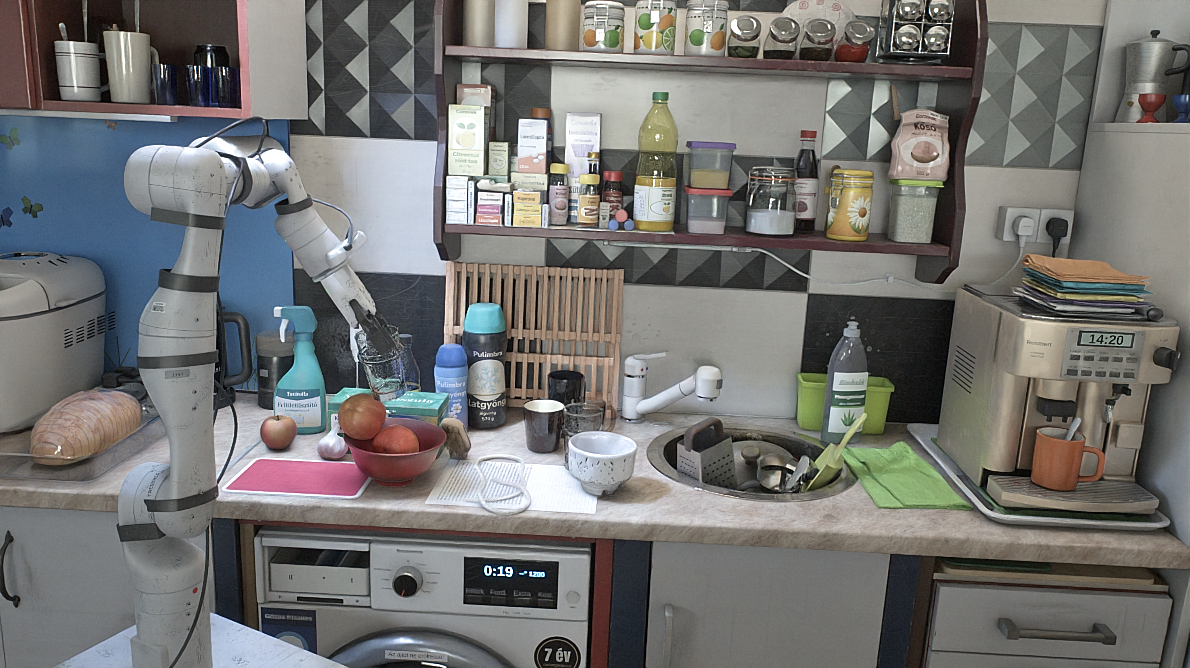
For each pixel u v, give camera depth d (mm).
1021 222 1924
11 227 2062
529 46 1946
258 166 1370
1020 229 1927
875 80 1941
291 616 1619
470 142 1826
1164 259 1641
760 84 1944
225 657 1339
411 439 1632
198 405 1167
